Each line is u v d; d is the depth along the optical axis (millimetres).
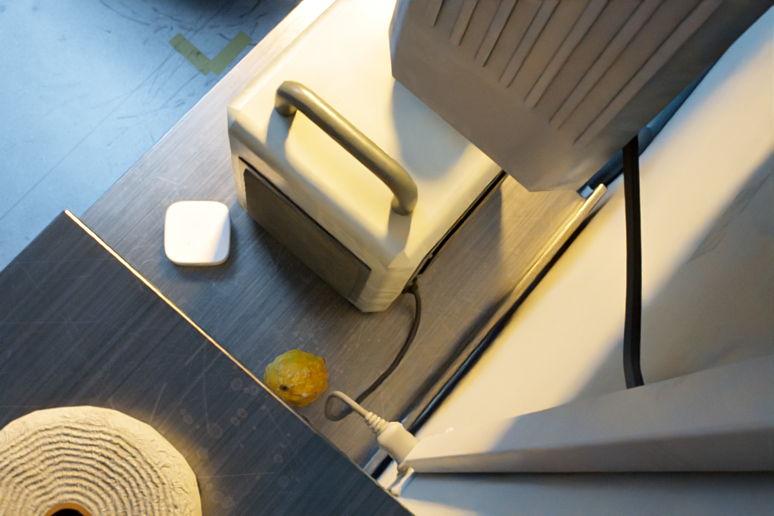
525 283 1045
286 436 388
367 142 768
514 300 1039
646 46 238
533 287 1082
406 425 993
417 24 314
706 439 216
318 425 1040
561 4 250
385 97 838
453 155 834
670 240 541
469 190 838
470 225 1116
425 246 825
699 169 648
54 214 1919
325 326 1067
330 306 1073
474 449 475
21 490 324
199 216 1057
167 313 394
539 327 763
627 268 363
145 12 2046
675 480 257
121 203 1071
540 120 308
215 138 1102
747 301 323
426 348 1075
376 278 878
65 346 385
